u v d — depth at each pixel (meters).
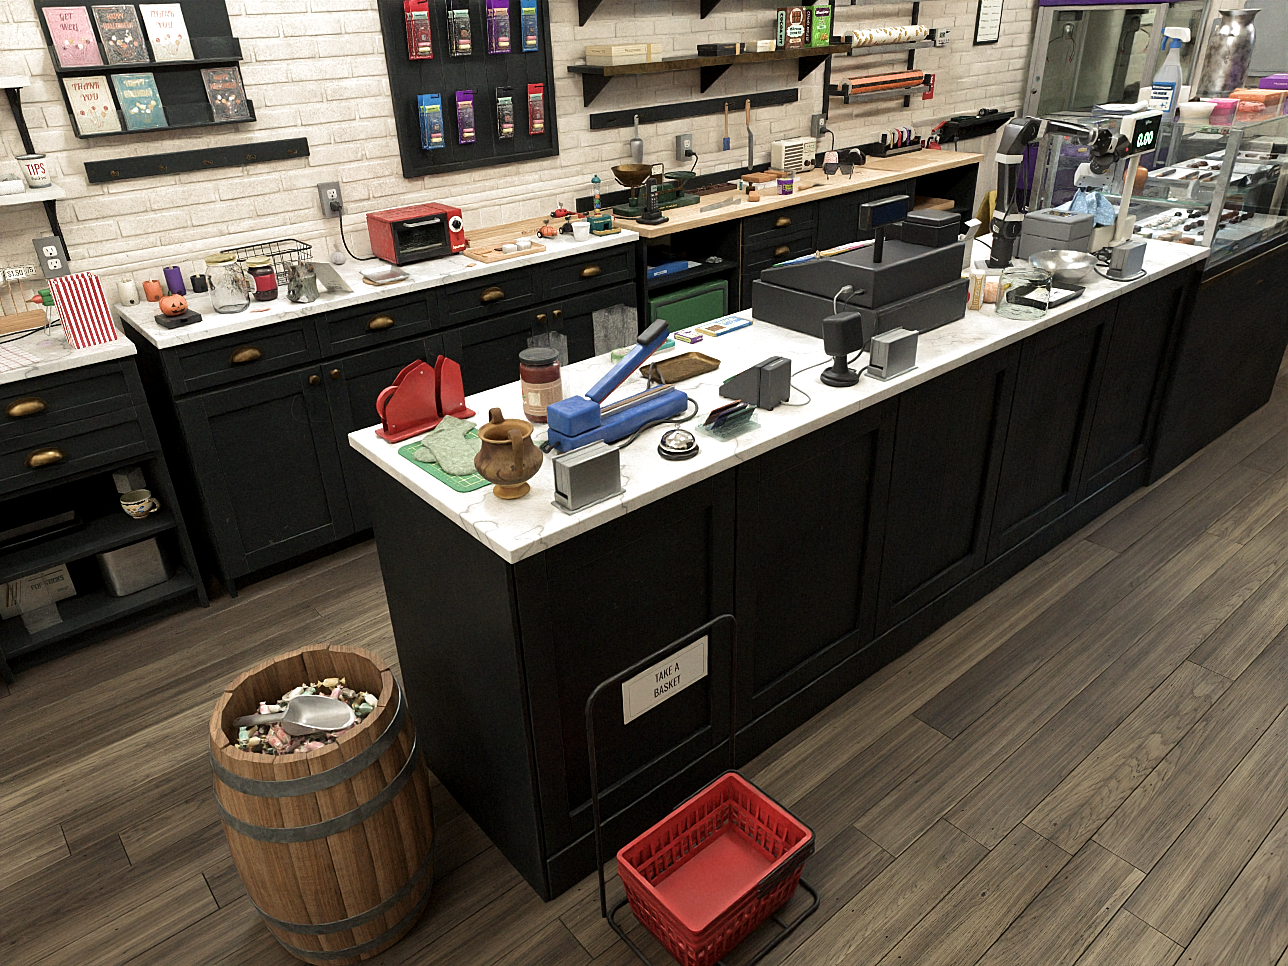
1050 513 3.050
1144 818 2.131
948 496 2.572
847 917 1.929
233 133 3.005
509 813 1.974
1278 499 3.400
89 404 2.571
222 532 2.940
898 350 2.127
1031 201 3.499
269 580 3.152
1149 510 3.361
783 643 2.274
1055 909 1.930
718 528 1.924
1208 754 2.299
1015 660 2.642
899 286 2.304
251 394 2.848
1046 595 2.917
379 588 3.084
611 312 3.677
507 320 3.362
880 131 5.085
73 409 2.550
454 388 2.002
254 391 2.851
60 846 2.170
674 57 3.971
